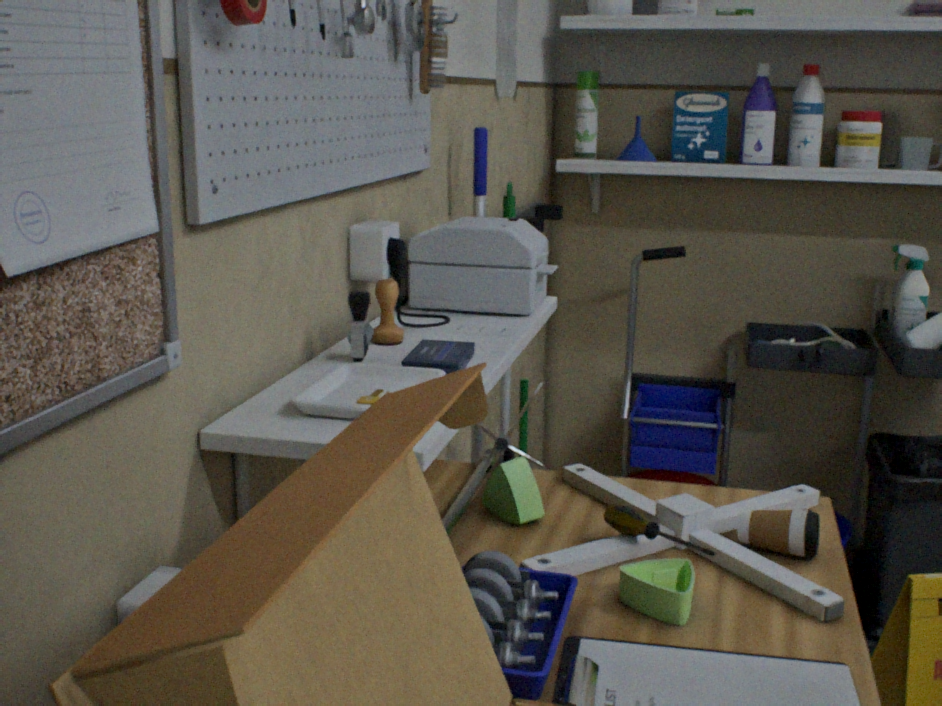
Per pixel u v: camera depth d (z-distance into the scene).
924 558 2.443
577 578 1.337
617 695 1.068
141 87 0.820
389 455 0.619
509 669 1.051
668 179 2.819
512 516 1.495
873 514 2.635
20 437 0.699
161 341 0.882
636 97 2.785
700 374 2.933
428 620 0.793
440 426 1.002
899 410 2.823
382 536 0.764
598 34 2.683
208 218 0.940
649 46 2.744
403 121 1.485
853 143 2.516
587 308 2.964
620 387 2.999
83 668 0.438
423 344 1.250
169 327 0.885
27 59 0.682
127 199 0.811
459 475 1.691
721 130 2.633
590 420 3.046
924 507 2.409
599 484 1.595
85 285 0.769
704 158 2.661
